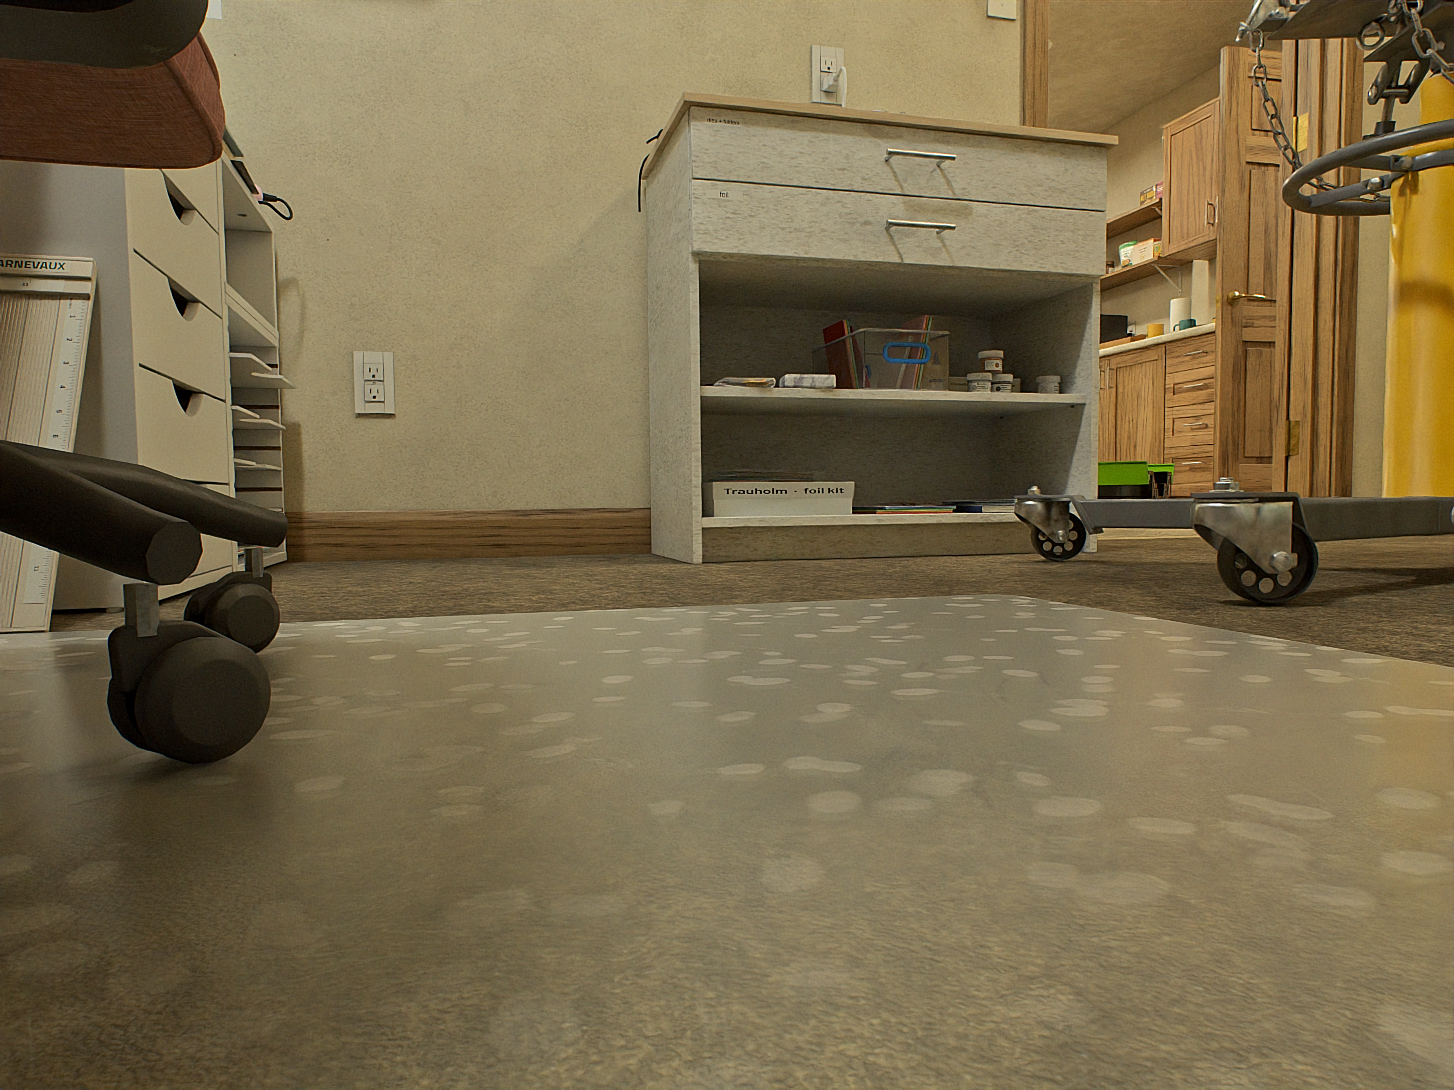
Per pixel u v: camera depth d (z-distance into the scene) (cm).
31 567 80.3
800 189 157.9
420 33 177.2
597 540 189.9
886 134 161.3
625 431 191.3
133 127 60.8
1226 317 418.0
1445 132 105.0
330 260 175.3
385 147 176.7
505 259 183.4
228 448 132.1
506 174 182.6
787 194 157.3
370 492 179.3
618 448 191.2
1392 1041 18.4
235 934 23.5
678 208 161.8
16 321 88.1
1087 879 26.3
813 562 159.2
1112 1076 17.4
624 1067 17.8
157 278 102.6
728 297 185.1
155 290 101.8
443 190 179.8
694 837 29.9
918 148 163.0
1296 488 247.5
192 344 115.6
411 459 180.9
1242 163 415.5
